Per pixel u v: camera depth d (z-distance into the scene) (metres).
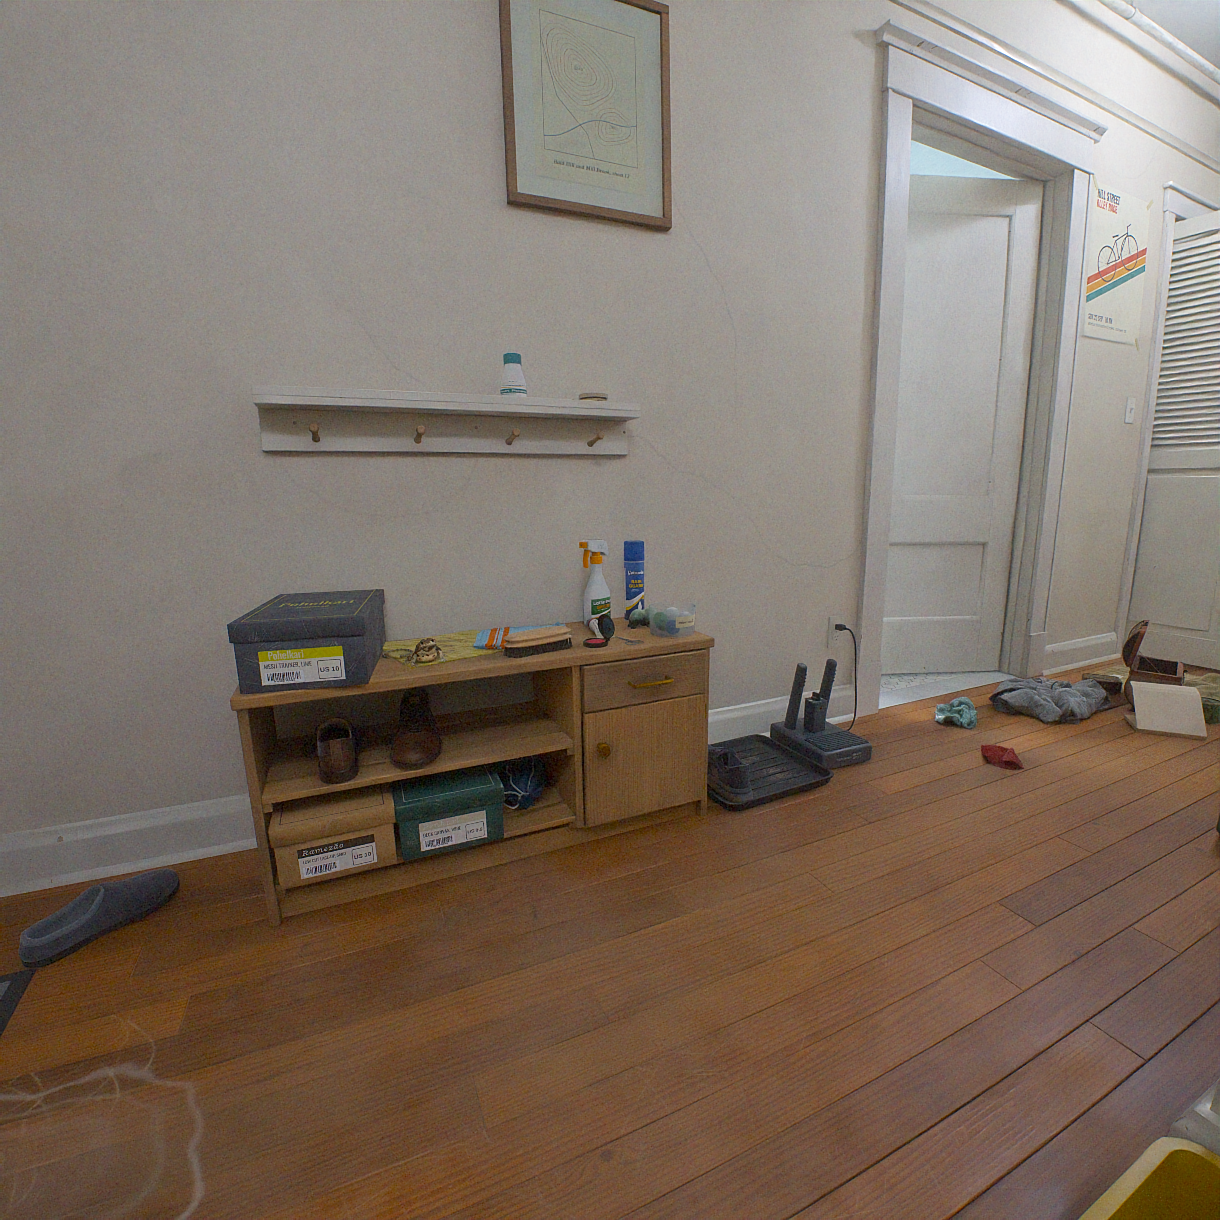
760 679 1.975
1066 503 2.528
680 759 1.433
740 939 1.085
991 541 2.546
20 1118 0.739
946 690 2.426
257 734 1.113
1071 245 2.247
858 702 2.150
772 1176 0.689
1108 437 2.585
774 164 1.680
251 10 1.137
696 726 1.436
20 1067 0.812
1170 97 2.408
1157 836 1.363
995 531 2.539
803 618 2.008
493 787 1.244
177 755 1.315
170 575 1.254
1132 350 2.560
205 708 1.324
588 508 1.624
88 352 1.132
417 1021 0.914
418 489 1.436
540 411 1.426
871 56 1.753
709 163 1.598
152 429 1.198
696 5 1.507
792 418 1.853
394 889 1.230
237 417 1.257
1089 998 0.924
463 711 1.522
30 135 1.035
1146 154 2.393
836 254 1.819
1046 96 2.018
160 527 1.232
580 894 1.218
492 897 1.210
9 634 1.153
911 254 2.322
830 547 2.005
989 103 1.953
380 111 1.264
